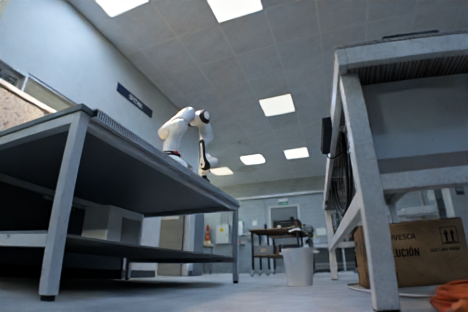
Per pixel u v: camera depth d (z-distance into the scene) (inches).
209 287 73.67
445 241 53.52
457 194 152.92
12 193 77.82
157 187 81.59
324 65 160.97
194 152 220.78
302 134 244.52
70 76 115.63
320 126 231.15
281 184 366.95
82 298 38.64
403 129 34.32
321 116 215.98
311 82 176.37
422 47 32.04
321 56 154.20
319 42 144.28
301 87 181.40
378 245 28.09
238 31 137.86
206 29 136.48
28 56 96.63
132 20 129.67
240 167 323.37
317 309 31.24
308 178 356.80
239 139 253.73
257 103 198.86
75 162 39.62
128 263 113.30
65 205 37.04
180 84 178.04
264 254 190.69
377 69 38.84
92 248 60.48
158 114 178.93
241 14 127.65
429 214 173.38
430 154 32.39
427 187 29.21
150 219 157.38
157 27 134.49
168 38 141.62
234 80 174.57
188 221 199.55
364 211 29.73
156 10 124.68
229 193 389.56
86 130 44.18
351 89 35.08
